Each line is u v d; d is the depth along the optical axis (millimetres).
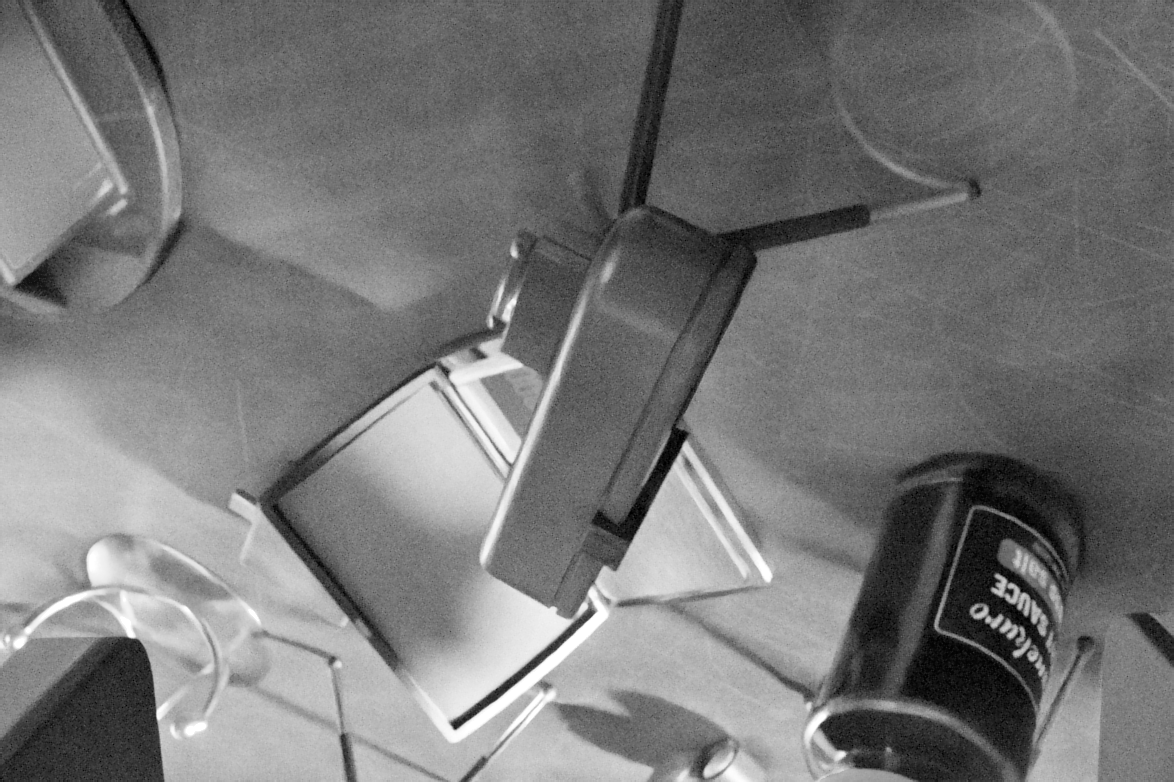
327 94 458
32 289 552
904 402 448
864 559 499
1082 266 394
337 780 758
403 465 510
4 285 468
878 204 371
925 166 393
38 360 617
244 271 528
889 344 436
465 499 522
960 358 429
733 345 460
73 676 90
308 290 521
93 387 613
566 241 308
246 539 642
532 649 547
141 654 99
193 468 623
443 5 420
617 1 397
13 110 464
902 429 455
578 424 282
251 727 757
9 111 463
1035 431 436
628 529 295
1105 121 364
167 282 549
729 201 425
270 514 490
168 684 763
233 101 476
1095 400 420
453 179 461
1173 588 454
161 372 587
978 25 361
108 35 464
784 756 591
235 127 483
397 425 505
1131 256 386
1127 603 466
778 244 354
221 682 670
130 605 707
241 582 667
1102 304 399
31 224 472
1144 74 353
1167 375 405
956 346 427
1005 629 402
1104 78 357
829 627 529
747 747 597
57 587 742
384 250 493
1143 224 379
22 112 467
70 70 481
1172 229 376
